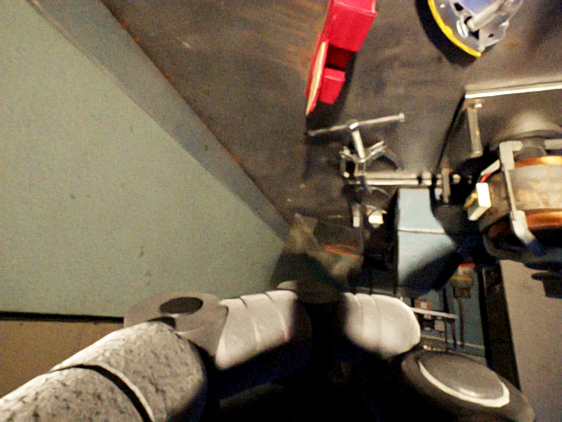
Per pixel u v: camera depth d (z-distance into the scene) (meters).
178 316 0.058
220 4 0.291
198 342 0.053
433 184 0.523
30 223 0.280
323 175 0.596
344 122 0.426
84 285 0.333
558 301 2.544
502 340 2.697
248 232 0.746
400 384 0.067
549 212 0.288
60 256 0.308
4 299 0.262
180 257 0.493
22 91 0.271
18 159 0.270
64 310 0.313
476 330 3.500
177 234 0.484
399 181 0.547
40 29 0.284
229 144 0.551
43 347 0.281
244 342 0.060
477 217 0.366
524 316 2.578
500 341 2.739
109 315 0.366
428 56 0.301
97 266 0.348
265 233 0.857
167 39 0.345
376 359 0.078
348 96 0.375
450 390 0.058
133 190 0.396
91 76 0.335
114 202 0.368
